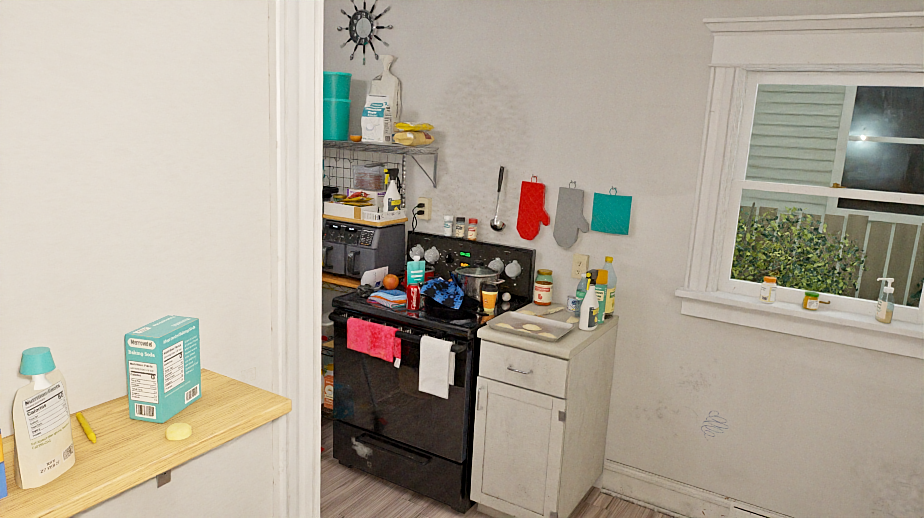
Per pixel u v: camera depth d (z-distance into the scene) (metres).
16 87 0.767
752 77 2.740
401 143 3.269
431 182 3.540
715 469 2.971
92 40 0.834
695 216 2.830
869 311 2.604
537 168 3.205
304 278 1.204
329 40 3.758
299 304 1.207
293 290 1.182
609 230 3.026
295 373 1.220
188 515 1.077
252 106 1.066
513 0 3.140
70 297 0.858
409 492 3.167
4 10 0.745
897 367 2.543
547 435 2.698
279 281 1.148
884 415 2.590
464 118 3.375
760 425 2.841
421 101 3.496
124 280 0.919
